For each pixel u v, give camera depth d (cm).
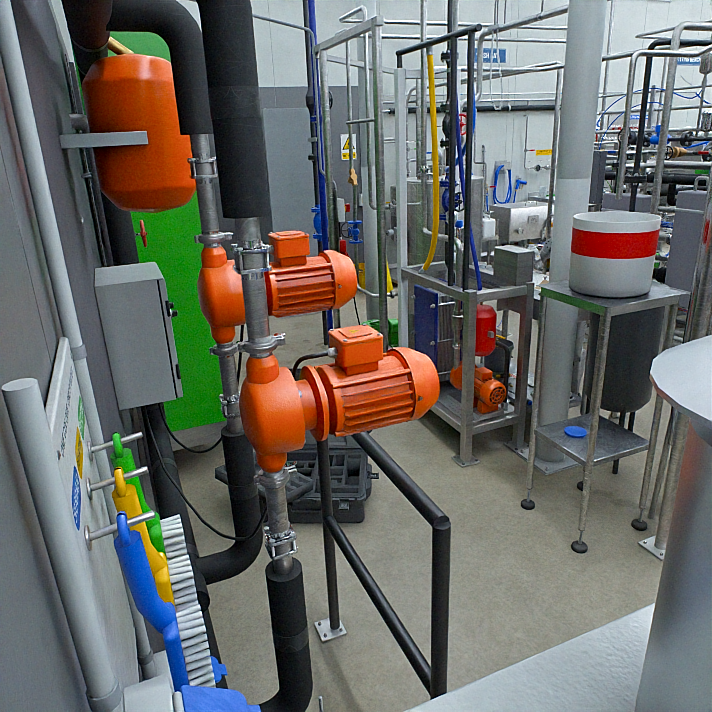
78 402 68.1
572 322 299.1
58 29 272.9
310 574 254.7
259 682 204.2
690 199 393.0
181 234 286.2
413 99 734.0
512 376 400.5
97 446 69.6
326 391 111.1
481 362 445.0
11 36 58.4
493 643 215.6
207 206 133.9
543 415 321.5
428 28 713.0
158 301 176.2
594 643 48.7
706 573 32.4
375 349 111.6
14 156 61.1
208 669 61.6
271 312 145.3
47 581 40.0
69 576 39.0
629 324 286.7
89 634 41.0
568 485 309.7
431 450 350.7
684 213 399.0
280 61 659.8
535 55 780.0
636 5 816.1
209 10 84.6
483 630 221.6
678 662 35.4
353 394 109.8
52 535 37.7
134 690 48.8
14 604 31.0
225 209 95.6
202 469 341.4
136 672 75.5
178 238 286.3
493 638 217.8
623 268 225.1
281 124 561.8
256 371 105.5
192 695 49.6
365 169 485.5
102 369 138.2
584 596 235.3
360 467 305.7
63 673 39.4
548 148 833.8
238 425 154.3
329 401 110.6
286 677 131.1
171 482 203.6
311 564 260.7
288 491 278.9
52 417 48.6
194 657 60.3
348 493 283.7
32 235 64.1
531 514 287.7
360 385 112.1
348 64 401.5
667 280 421.1
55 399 52.1
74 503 50.3
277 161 571.4
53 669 36.8
